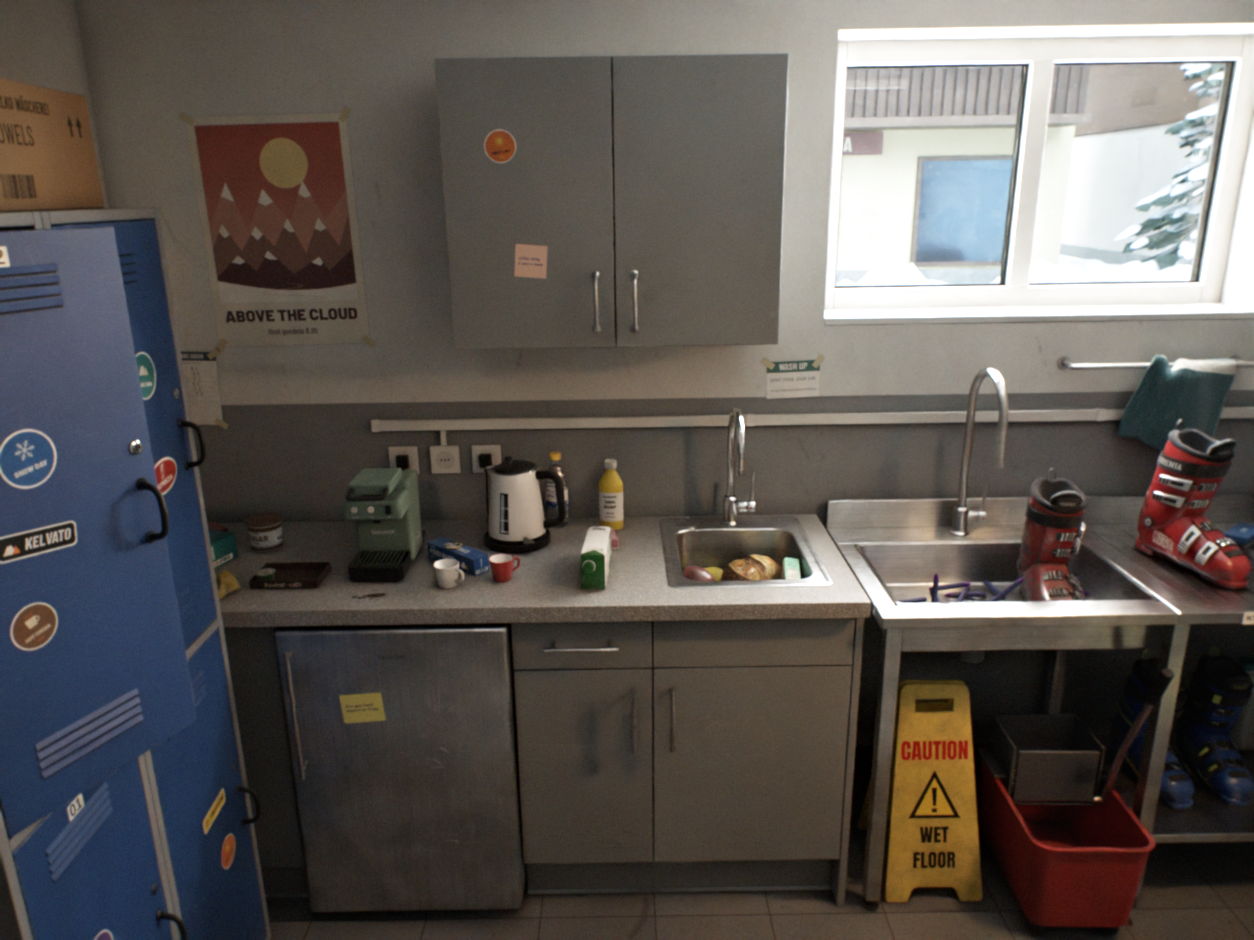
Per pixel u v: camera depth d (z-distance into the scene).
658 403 2.597
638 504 2.685
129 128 2.379
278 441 2.626
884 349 2.554
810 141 2.394
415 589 2.207
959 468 2.656
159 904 1.727
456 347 2.235
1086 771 2.387
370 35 2.316
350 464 2.646
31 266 1.251
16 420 1.255
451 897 2.341
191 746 1.865
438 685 2.162
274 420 2.607
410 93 2.357
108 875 1.558
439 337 2.540
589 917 2.380
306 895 2.463
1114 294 2.670
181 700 1.565
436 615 2.109
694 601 2.120
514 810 2.267
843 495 2.679
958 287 2.671
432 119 2.375
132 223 1.667
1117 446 2.638
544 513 2.692
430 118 2.374
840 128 2.535
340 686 2.162
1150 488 2.403
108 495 1.396
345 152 2.397
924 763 2.390
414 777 2.236
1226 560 2.228
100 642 1.410
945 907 2.395
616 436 2.624
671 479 2.663
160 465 1.755
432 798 2.254
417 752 2.215
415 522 2.366
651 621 2.160
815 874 2.451
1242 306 2.583
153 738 1.520
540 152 2.105
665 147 2.102
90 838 1.507
